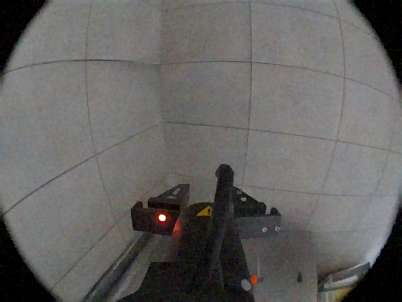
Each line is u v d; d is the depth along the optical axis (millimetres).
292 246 470
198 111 545
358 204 443
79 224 278
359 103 353
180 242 93
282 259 428
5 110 114
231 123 525
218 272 53
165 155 646
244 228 149
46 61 173
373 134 356
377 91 304
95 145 324
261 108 479
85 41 240
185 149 609
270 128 489
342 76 352
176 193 206
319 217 522
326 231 528
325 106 406
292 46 382
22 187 156
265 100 467
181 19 451
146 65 453
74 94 252
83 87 270
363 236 459
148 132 519
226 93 497
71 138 262
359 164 407
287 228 585
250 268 416
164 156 637
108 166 369
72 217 262
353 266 522
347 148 414
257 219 147
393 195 346
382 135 337
